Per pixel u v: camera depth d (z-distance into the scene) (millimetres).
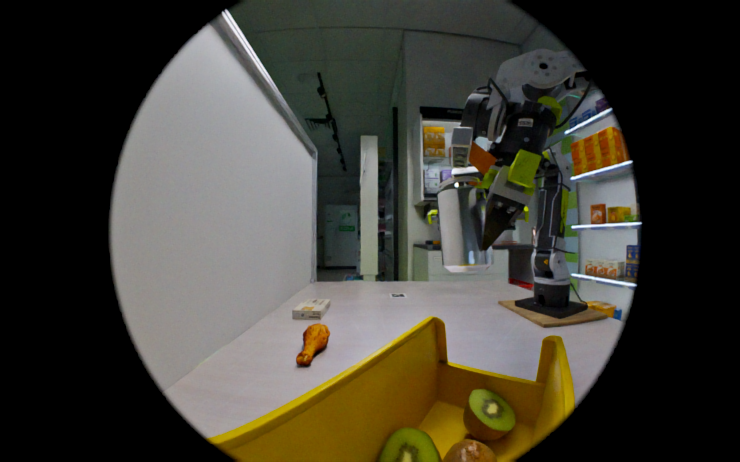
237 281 472
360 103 3282
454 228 291
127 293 218
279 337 472
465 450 164
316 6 1690
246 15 1671
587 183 1457
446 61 1984
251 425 95
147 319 247
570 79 262
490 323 545
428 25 1910
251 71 497
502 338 457
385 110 3496
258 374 332
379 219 2665
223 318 417
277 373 339
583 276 1258
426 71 1974
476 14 1725
